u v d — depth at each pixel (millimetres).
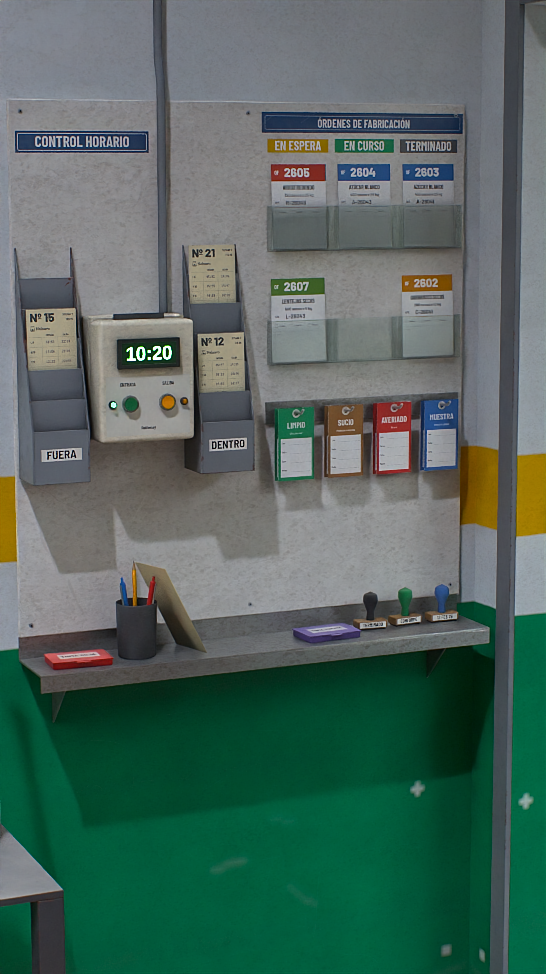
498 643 3648
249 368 3472
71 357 3288
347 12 3464
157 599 3435
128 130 3318
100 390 3269
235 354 3397
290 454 3497
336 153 3481
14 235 3264
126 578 3434
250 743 3594
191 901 3591
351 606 3635
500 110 3537
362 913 3745
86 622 3415
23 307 3271
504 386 3566
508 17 3467
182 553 3471
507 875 3687
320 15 3443
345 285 3526
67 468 3275
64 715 3437
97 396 3280
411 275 3576
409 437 3591
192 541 3475
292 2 3418
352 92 3490
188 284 3385
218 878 3607
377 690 3687
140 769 3511
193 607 3495
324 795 3673
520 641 3623
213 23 3365
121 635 3381
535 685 3651
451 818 3796
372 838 3730
